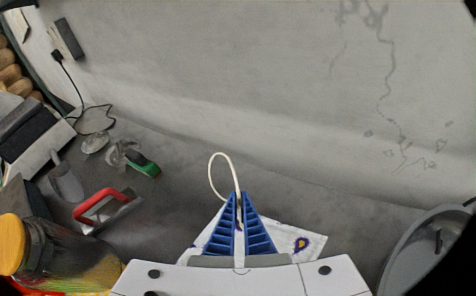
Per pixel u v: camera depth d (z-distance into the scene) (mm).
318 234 190
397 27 92
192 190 292
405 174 174
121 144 414
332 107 184
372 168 205
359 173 227
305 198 240
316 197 236
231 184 288
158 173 327
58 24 329
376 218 177
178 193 291
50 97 1640
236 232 221
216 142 381
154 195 294
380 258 128
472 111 75
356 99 160
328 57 148
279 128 255
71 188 326
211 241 105
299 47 158
